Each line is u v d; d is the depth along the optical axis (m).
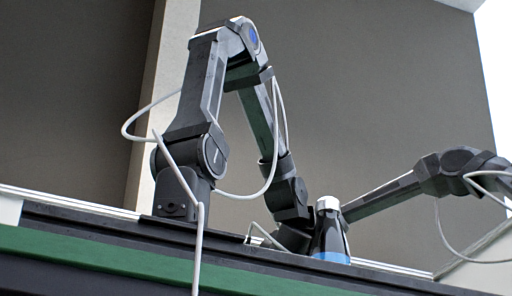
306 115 2.620
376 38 2.968
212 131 0.998
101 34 2.757
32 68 2.569
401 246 2.483
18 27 2.633
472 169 1.319
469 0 3.235
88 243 0.826
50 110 2.512
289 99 2.628
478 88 3.050
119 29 2.801
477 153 1.342
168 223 0.878
